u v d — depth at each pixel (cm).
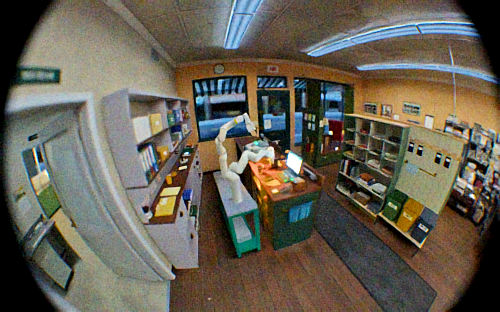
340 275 111.0
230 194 162.2
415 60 129.1
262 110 378.3
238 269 140.5
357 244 145.0
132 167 86.2
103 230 70.4
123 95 69.4
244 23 138.7
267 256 157.8
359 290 82.7
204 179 365.6
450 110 121.5
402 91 279.1
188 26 131.5
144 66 131.0
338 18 112.2
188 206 185.5
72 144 46.3
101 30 38.8
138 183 91.0
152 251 99.9
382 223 162.9
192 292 103.8
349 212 209.4
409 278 57.5
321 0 84.9
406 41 91.6
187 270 132.3
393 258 98.3
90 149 57.1
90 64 42.2
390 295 55.0
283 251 162.9
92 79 48.8
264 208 166.3
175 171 209.7
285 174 174.3
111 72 69.8
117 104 69.5
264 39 208.3
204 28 147.1
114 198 72.6
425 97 200.2
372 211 182.9
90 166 59.6
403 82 264.3
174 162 242.3
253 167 206.8
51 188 116.8
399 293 49.5
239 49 252.8
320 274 120.3
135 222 92.3
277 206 138.6
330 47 203.9
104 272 80.3
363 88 440.3
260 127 387.8
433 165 91.2
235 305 94.3
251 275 132.1
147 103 145.7
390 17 64.9
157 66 174.5
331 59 296.1
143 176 91.0
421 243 77.1
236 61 317.4
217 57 287.7
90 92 49.7
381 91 363.4
